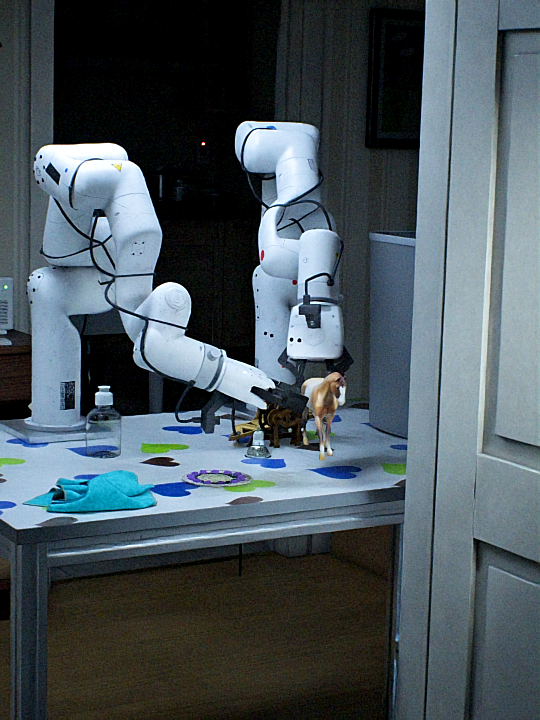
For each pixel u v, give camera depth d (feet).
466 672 7.811
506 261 7.384
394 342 10.150
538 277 7.195
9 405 14.656
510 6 7.239
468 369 7.655
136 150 29.109
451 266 7.725
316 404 8.787
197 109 28.804
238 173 29.491
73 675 13.035
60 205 9.329
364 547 16.365
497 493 7.518
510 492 7.434
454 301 7.720
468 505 7.715
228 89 29.546
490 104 7.400
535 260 7.206
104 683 12.872
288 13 16.076
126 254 8.851
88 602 14.998
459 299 7.685
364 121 16.477
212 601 15.139
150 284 9.047
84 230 9.614
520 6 7.180
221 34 28.682
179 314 8.610
